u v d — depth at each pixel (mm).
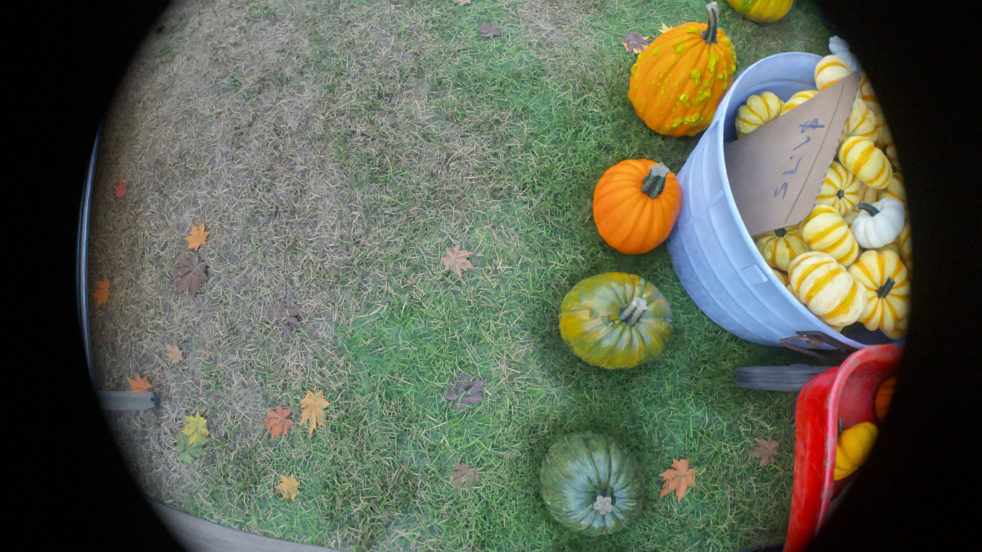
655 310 566
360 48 921
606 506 479
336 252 767
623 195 642
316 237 787
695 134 778
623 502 511
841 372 370
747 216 603
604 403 692
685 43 641
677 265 737
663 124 767
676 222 713
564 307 634
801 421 429
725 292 613
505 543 634
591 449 560
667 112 731
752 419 675
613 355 579
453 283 757
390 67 903
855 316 400
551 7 944
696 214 615
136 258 786
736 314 632
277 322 742
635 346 561
